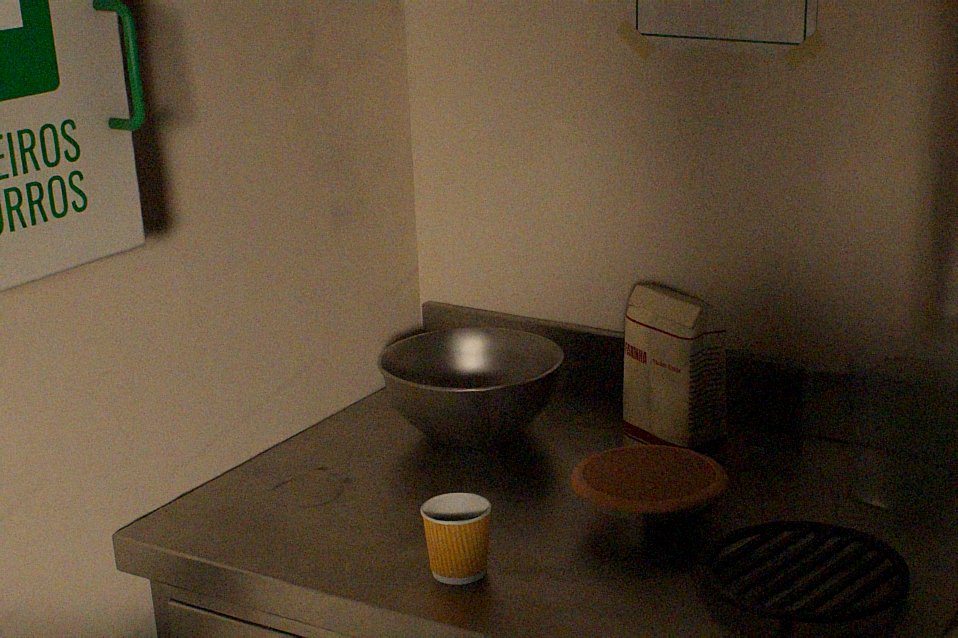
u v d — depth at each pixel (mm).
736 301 1627
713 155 1580
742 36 1518
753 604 1235
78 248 1155
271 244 1563
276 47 1516
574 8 1598
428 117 1732
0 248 1089
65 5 1103
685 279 1647
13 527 1319
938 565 1337
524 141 1683
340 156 1640
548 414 1681
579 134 1647
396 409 1697
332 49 1596
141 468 1449
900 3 1435
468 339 1691
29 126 1093
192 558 1362
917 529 1405
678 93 1575
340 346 1700
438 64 1701
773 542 1381
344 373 1716
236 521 1428
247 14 1470
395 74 1704
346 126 1640
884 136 1487
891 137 1484
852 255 1546
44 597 1366
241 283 1531
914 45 1442
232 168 1490
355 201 1678
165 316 1442
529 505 1458
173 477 1491
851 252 1545
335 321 1684
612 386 1714
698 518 1429
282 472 1535
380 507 1456
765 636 1222
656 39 1563
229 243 1505
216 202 1478
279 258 1578
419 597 1287
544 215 1704
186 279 1459
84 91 1133
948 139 1458
